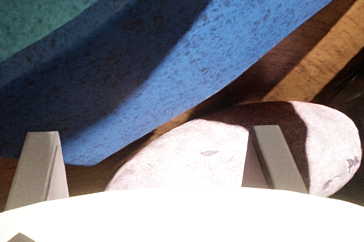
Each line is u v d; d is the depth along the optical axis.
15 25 0.095
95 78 0.105
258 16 0.117
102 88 0.110
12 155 0.118
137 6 0.090
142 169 0.197
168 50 0.110
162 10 0.095
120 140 0.144
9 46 0.094
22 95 0.097
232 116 0.223
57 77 0.097
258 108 0.231
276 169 0.060
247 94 0.247
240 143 0.208
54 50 0.092
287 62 0.234
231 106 0.251
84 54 0.095
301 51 0.230
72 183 0.237
